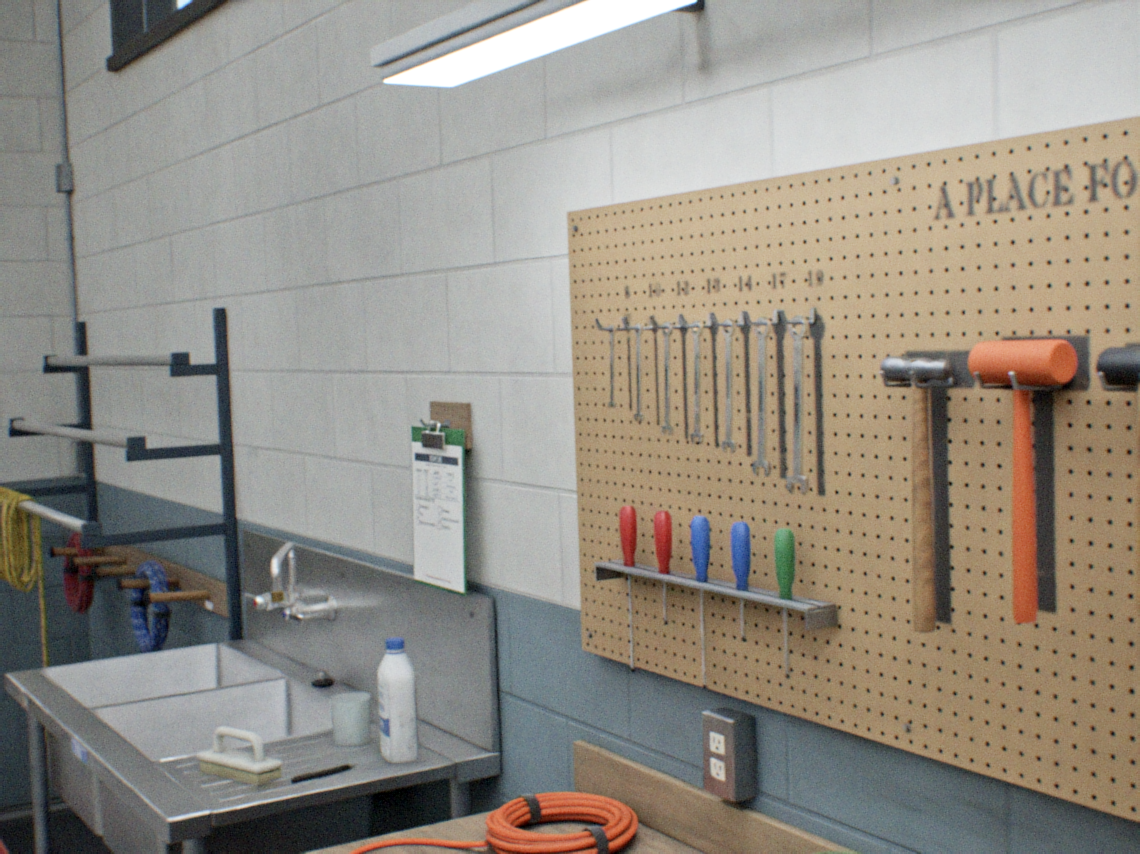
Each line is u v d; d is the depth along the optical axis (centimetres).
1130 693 157.8
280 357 375.4
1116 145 154.9
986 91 172.9
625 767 244.9
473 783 297.8
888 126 186.9
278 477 382.1
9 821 532.2
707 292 216.8
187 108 426.7
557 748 268.1
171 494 464.7
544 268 261.3
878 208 185.5
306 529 367.5
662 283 226.3
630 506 232.4
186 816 254.6
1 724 554.2
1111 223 156.1
